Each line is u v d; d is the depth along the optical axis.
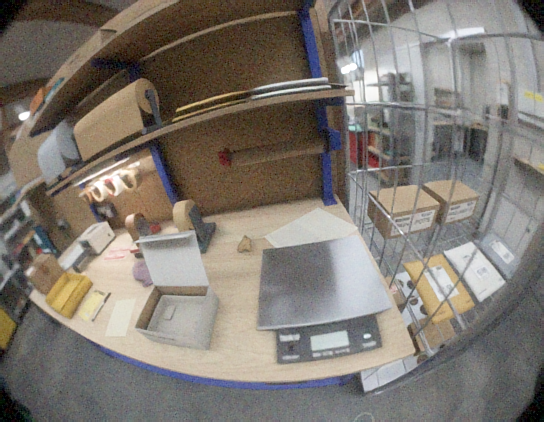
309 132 0.746
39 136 0.634
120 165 0.811
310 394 0.758
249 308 0.450
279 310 0.383
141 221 0.718
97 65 0.346
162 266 0.447
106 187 0.741
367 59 2.760
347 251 0.495
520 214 0.653
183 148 0.781
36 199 0.916
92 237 0.741
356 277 0.415
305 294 0.407
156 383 0.835
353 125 3.690
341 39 3.313
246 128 0.742
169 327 0.407
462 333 0.166
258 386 0.740
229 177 0.856
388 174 2.641
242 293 0.496
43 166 0.481
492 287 0.281
